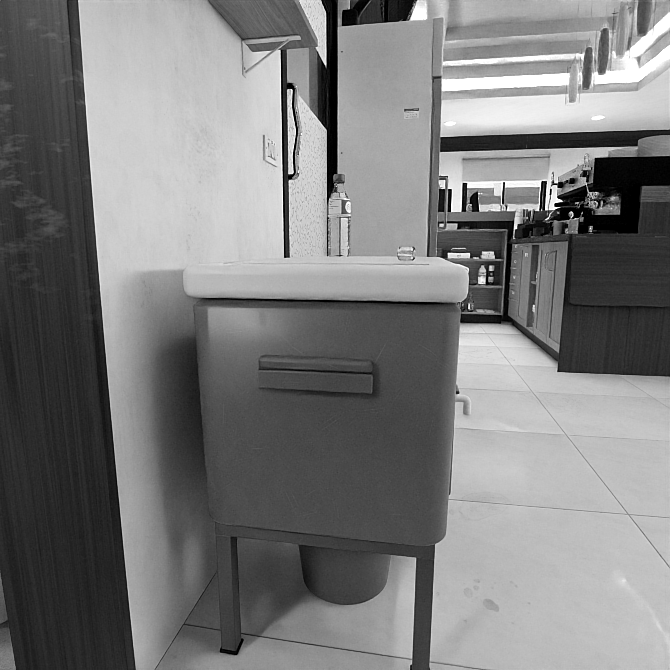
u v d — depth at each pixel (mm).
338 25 2454
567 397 2405
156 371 827
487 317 4787
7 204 643
